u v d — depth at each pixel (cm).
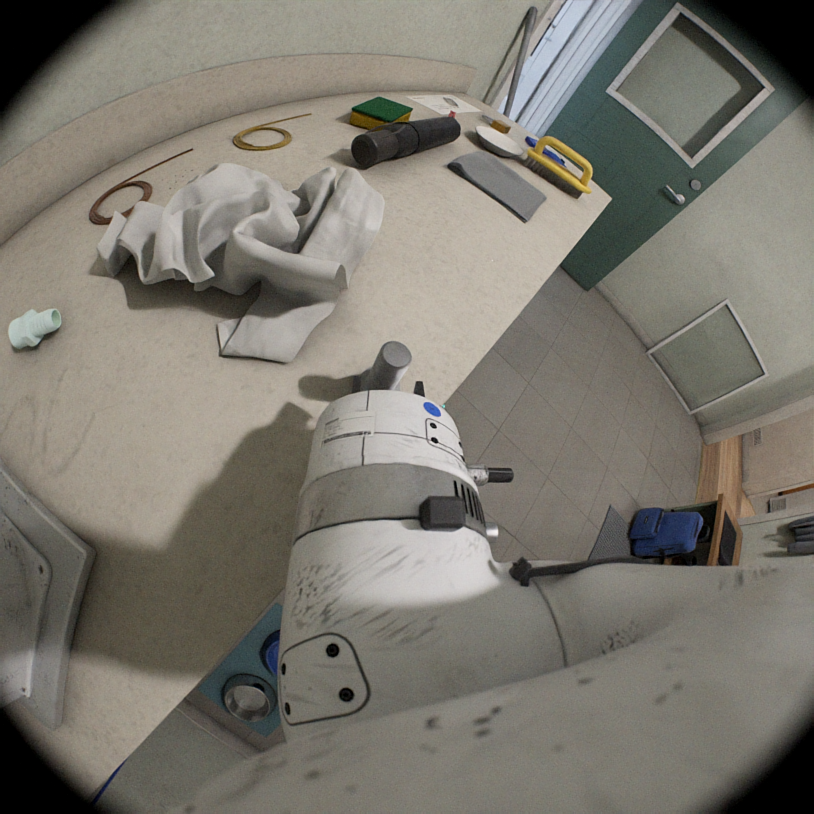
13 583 7.5
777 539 93.4
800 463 160.4
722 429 185.1
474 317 29.6
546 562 10.0
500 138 49.1
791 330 110.2
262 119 32.1
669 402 197.7
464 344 28.0
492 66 59.2
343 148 33.8
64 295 16.7
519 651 6.5
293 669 6.1
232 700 66.7
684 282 155.5
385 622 6.7
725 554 103.8
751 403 161.9
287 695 5.7
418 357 26.0
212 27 15.8
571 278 199.2
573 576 8.2
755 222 94.6
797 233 75.7
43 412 14.0
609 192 138.8
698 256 137.1
